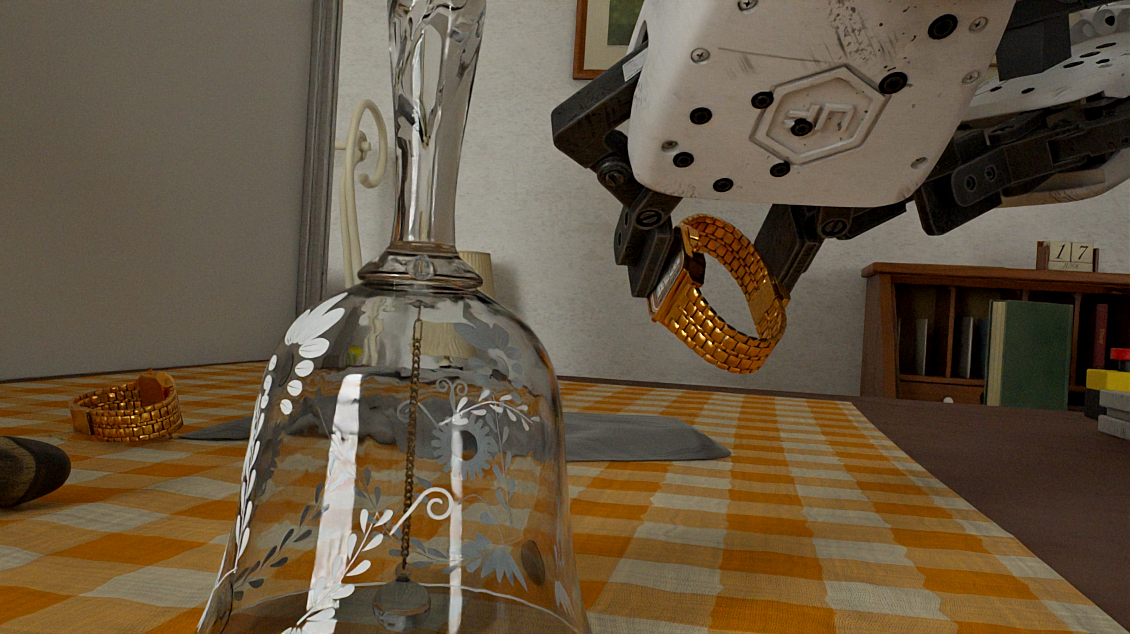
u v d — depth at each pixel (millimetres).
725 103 303
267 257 1298
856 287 2124
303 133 1378
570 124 334
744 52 288
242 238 1232
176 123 1078
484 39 2271
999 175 416
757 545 384
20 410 649
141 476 448
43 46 873
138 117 1012
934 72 299
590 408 894
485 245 2268
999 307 1472
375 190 2316
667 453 599
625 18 2207
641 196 359
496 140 2265
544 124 2245
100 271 967
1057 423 1051
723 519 429
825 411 1010
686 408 946
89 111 938
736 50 287
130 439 519
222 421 655
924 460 681
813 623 287
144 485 423
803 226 383
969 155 418
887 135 319
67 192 914
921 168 334
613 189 359
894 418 994
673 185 330
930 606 313
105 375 934
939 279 1857
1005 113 445
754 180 330
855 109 309
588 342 2225
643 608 291
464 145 2278
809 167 327
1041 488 584
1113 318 1954
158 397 552
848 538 406
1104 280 1800
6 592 272
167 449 523
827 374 2133
